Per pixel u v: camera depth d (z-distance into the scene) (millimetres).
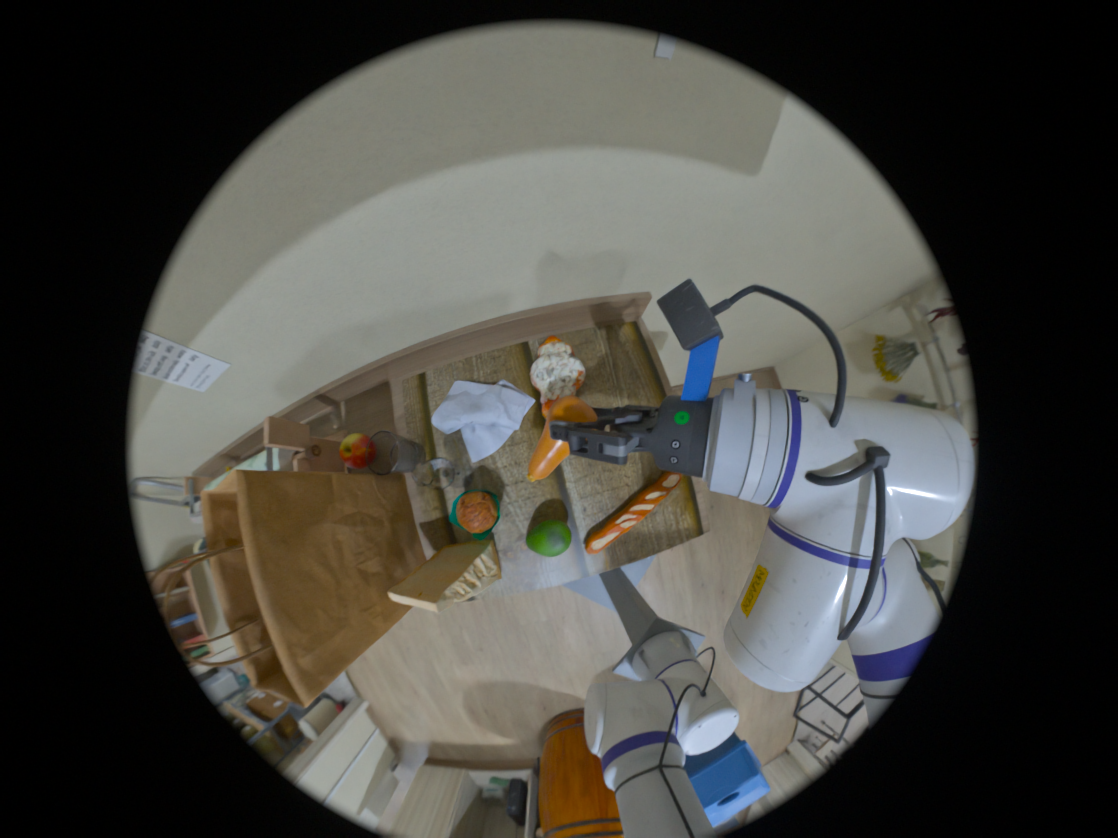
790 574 106
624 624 713
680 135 120
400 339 372
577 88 80
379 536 308
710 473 154
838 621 72
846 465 81
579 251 294
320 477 226
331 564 203
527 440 442
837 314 572
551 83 75
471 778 848
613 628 1204
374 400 455
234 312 141
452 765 929
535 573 410
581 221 240
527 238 253
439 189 155
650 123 111
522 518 424
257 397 302
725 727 231
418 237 202
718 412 146
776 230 237
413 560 371
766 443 118
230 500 149
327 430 446
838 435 86
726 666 1133
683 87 69
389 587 286
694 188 187
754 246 285
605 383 458
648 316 519
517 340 472
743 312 545
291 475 182
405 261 227
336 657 150
